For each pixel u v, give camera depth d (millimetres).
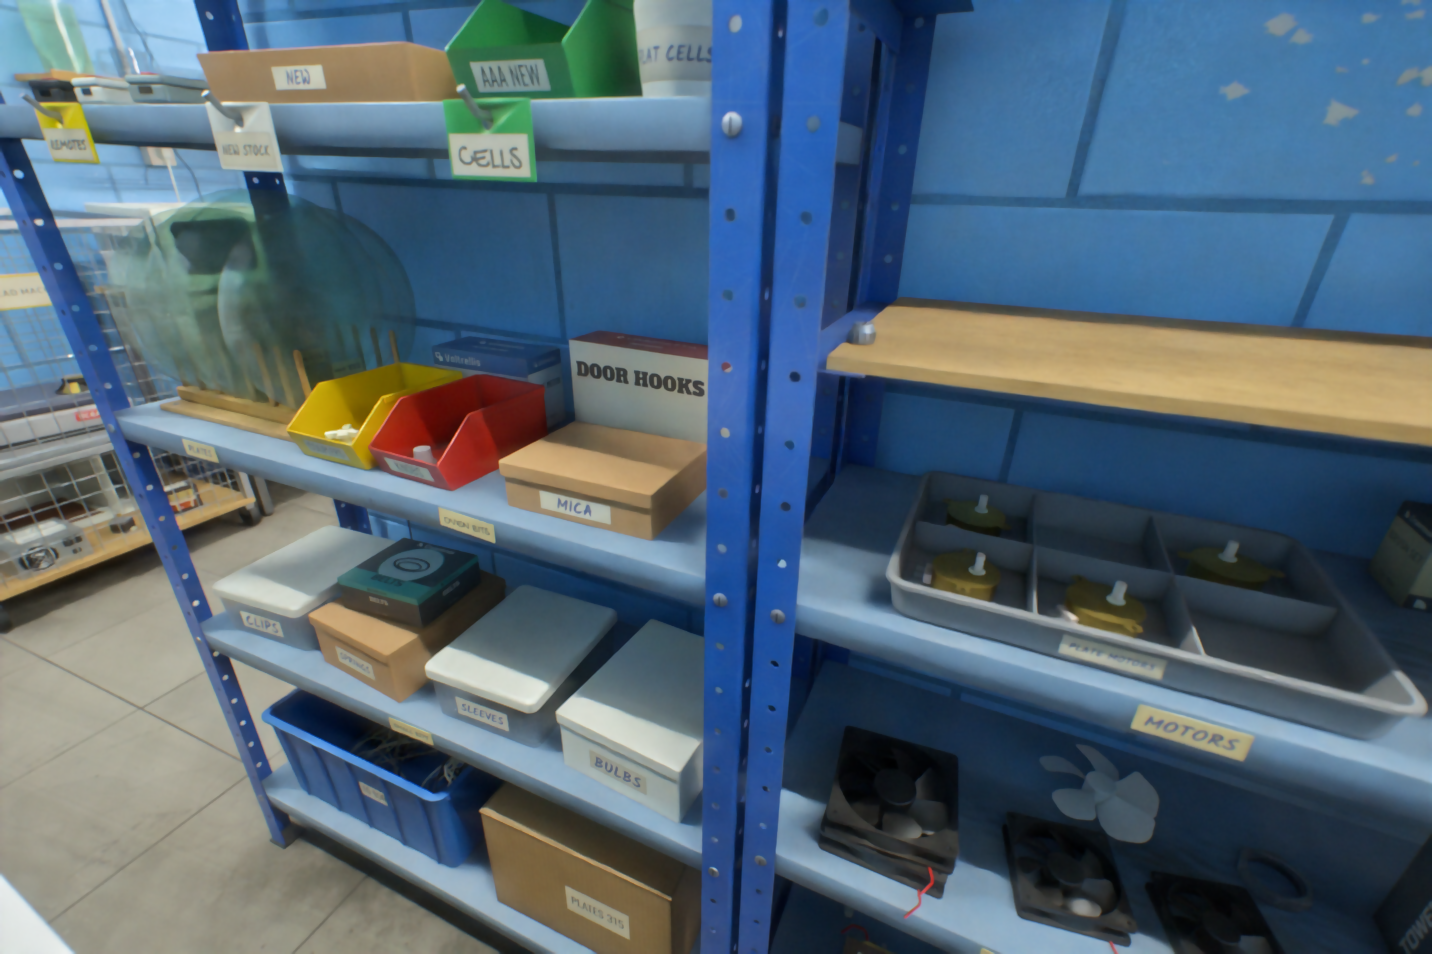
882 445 761
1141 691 425
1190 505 651
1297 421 333
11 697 1516
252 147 537
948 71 597
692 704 756
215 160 2427
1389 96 494
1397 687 392
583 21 441
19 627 1742
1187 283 584
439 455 746
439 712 849
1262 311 570
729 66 374
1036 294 635
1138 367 409
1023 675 447
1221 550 546
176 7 2251
